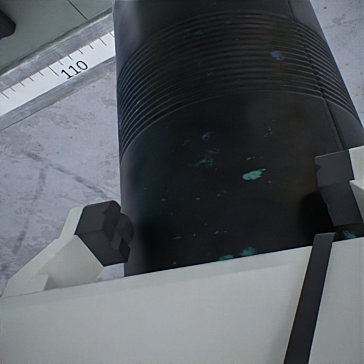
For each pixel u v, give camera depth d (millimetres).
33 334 142
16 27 467
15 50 482
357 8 1425
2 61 490
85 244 186
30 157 1759
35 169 1798
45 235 2045
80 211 193
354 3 1414
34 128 1673
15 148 1729
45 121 1655
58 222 1994
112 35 464
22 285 171
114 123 1671
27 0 449
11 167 1788
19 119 526
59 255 179
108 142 1725
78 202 1921
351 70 1563
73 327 139
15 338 143
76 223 188
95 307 141
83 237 184
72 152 1750
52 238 2059
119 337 131
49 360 133
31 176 1821
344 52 1519
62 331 139
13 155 1750
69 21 464
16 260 2149
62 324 141
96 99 1604
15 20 462
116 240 190
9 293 170
